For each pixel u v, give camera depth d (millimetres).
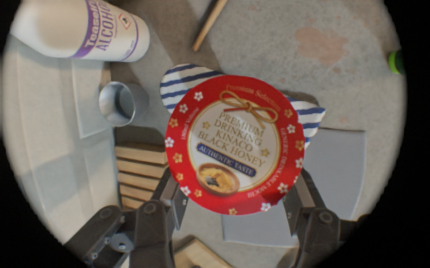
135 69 259
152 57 249
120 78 269
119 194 291
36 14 112
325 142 197
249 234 239
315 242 52
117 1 255
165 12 235
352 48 178
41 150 172
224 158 87
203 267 260
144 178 251
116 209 72
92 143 242
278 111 87
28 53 157
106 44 177
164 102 250
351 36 177
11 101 142
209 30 221
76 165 215
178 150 92
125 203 269
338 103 189
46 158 177
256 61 210
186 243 275
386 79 170
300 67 197
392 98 170
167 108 250
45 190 171
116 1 255
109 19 171
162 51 243
